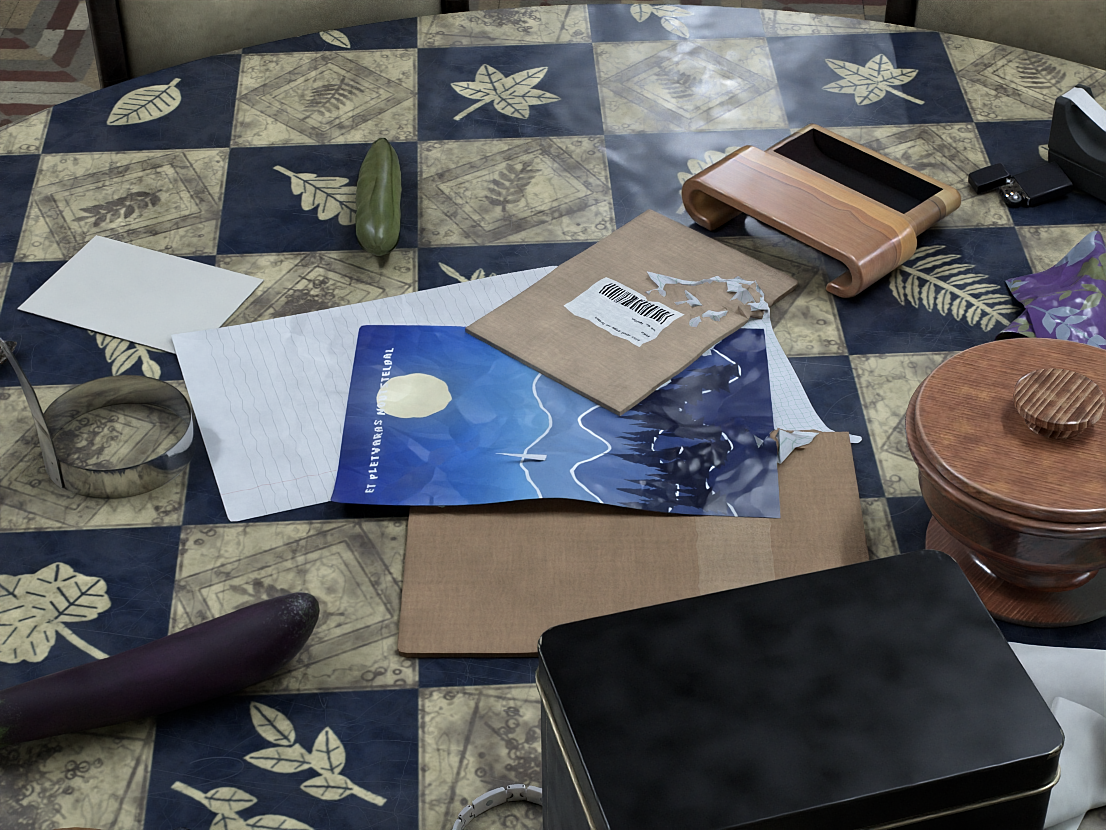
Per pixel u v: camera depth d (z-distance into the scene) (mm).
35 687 1218
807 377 1502
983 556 1339
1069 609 1311
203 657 1238
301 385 1499
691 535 1368
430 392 1489
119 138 1758
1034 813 895
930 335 1539
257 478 1421
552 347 1520
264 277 1603
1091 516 1225
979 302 1570
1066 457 1260
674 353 1516
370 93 1811
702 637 925
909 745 875
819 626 929
